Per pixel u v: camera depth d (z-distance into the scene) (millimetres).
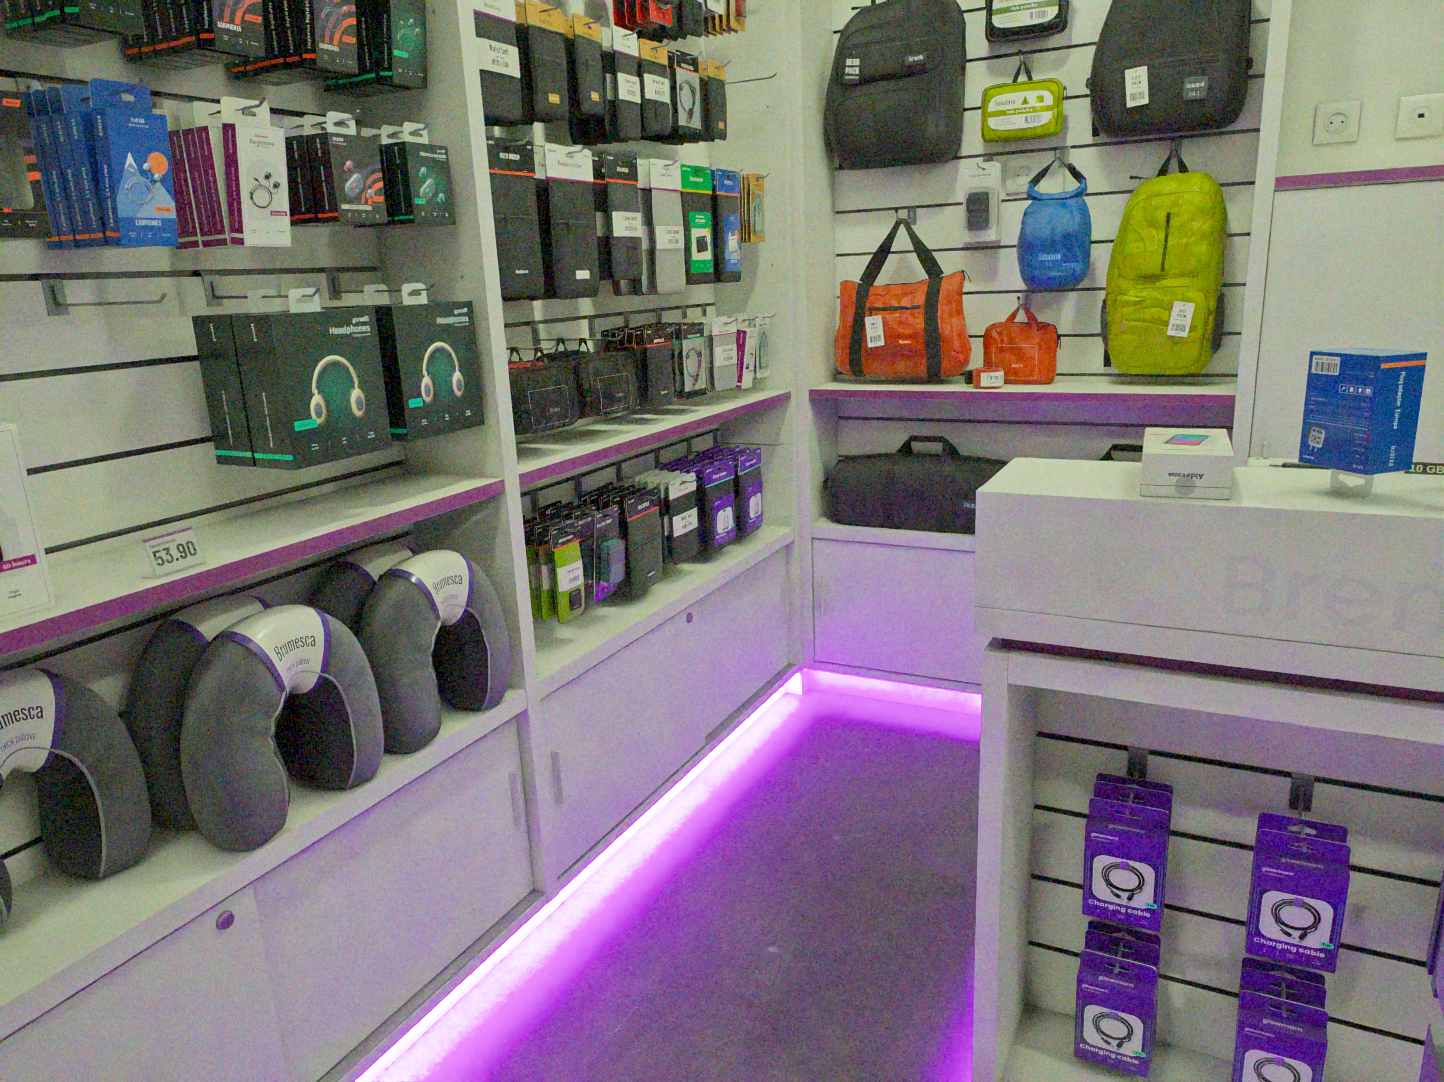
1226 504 1038
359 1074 1513
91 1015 1142
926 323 2630
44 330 1239
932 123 2517
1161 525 1070
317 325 1333
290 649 1338
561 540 1929
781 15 2499
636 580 2189
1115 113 2327
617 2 2109
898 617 2809
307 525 1419
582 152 1898
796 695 3015
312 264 1582
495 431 1681
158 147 1155
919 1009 1725
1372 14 2175
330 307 1518
